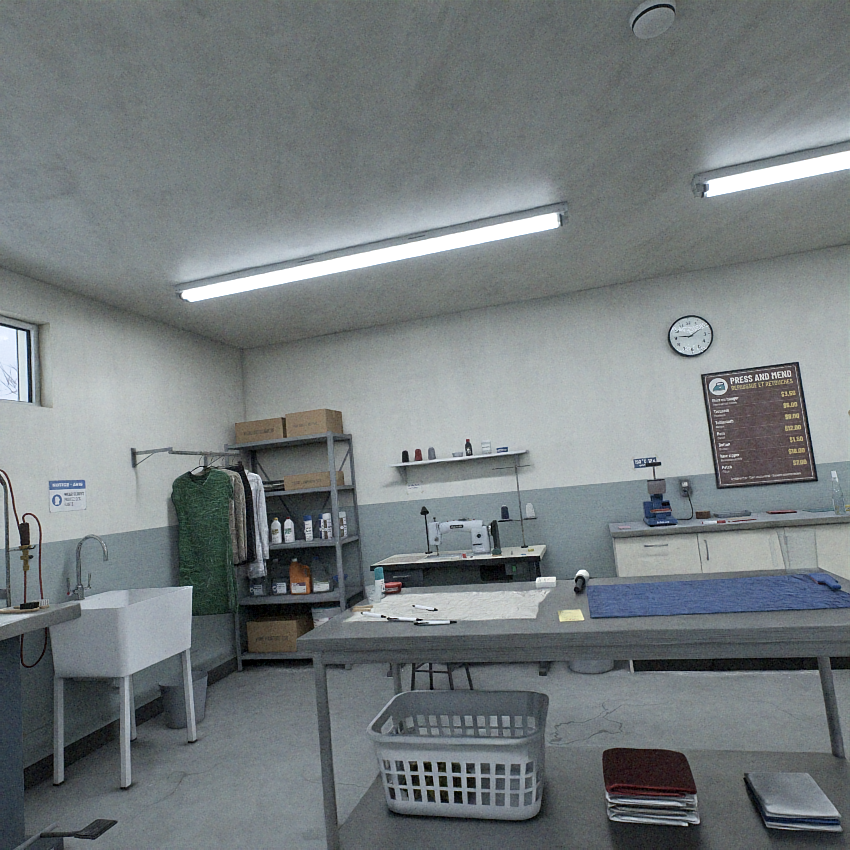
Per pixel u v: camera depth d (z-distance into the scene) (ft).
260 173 8.177
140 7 5.298
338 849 5.891
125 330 13.087
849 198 10.911
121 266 10.807
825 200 10.897
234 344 16.873
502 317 15.466
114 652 9.574
